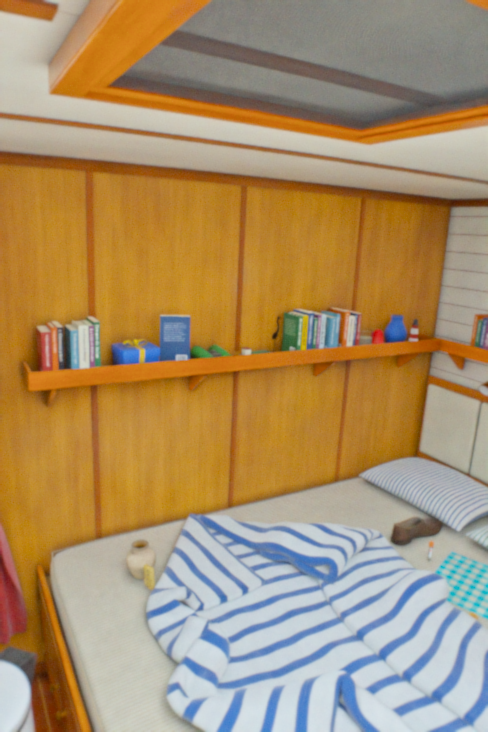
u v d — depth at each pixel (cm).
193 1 42.1
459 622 159.1
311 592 175.2
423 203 249.4
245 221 205.6
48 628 180.7
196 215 195.4
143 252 188.9
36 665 206.6
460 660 144.6
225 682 138.0
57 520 197.2
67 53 59.7
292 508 234.4
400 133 88.0
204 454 222.8
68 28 57.4
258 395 229.3
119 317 190.3
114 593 173.6
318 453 255.4
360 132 92.9
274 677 140.4
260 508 234.0
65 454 192.6
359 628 155.8
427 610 162.8
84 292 182.0
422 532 213.7
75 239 176.2
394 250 248.2
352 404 258.8
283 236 216.2
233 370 199.7
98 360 175.9
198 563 183.1
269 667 143.5
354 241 235.0
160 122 108.2
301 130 91.2
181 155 155.5
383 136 91.5
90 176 173.3
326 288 233.6
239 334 216.6
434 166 151.0
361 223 234.1
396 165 153.7
